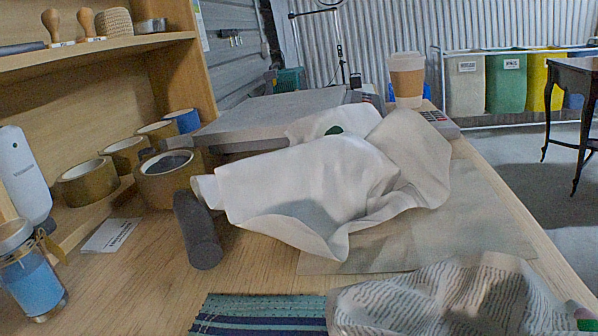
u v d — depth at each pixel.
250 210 0.298
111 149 0.594
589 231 1.295
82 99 0.590
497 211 0.287
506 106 2.439
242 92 1.689
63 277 0.310
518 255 0.227
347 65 2.975
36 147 0.476
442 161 0.292
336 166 0.300
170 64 0.794
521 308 0.162
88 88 0.607
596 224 1.322
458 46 2.684
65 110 0.545
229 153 0.601
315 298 0.236
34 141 0.472
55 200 0.502
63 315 0.251
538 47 2.435
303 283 0.257
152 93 0.836
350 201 0.303
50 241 0.249
